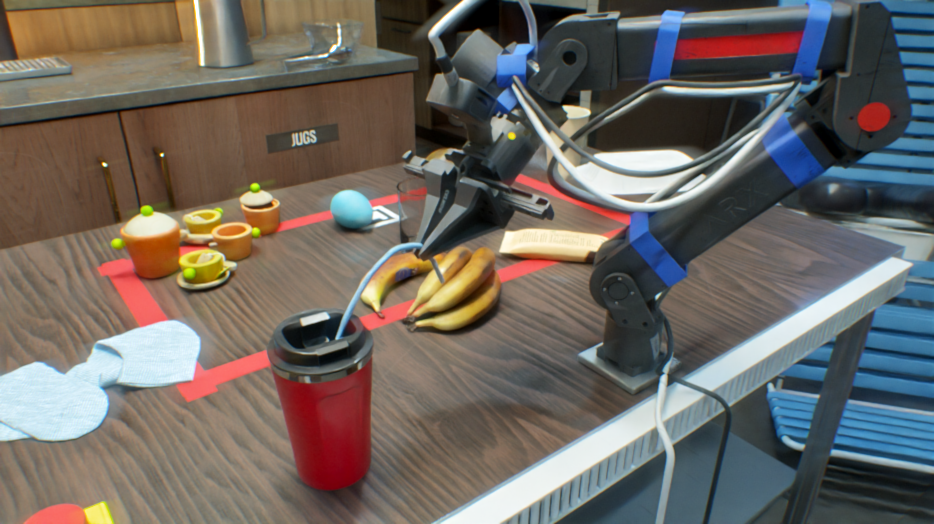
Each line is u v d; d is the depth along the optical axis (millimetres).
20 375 693
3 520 543
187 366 733
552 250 975
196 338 784
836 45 540
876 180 2020
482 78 621
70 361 746
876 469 1629
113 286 905
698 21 560
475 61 618
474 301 815
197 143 1331
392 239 1051
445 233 597
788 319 847
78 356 755
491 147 606
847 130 550
